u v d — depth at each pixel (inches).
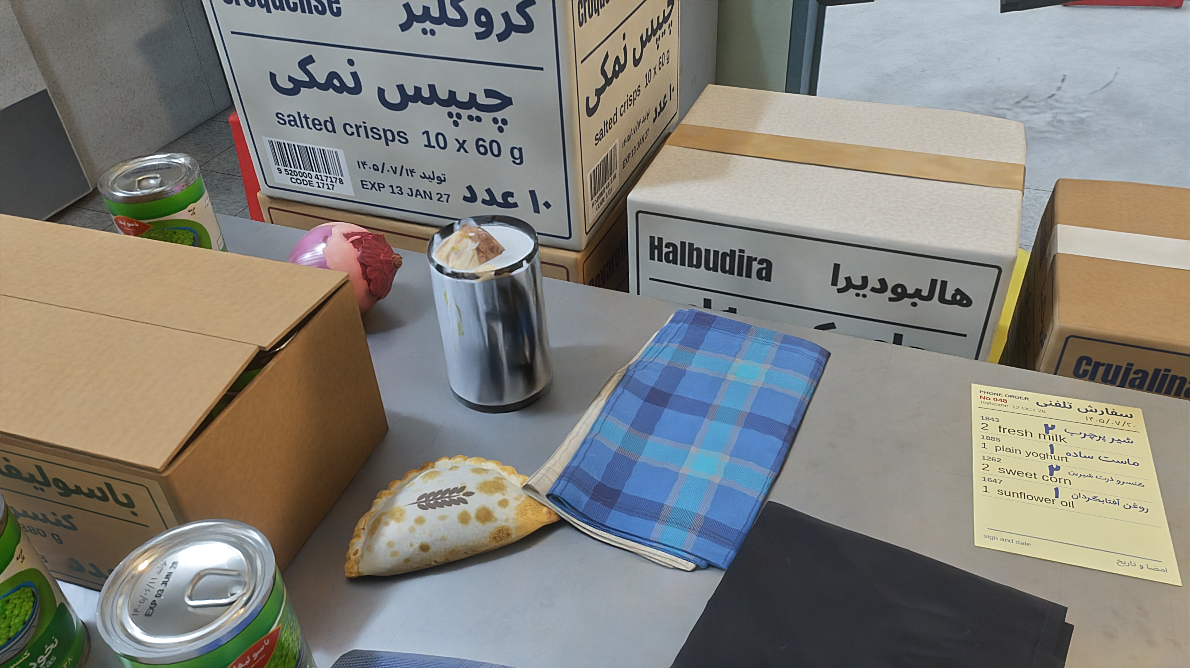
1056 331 28.59
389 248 28.71
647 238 32.37
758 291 31.88
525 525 21.64
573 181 31.54
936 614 19.77
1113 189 34.42
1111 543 21.23
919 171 32.06
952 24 138.40
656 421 24.54
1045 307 30.95
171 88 116.51
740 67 96.57
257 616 15.77
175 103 117.54
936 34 135.64
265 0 31.77
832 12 144.92
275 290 21.54
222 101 124.74
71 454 17.98
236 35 33.16
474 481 21.81
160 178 28.20
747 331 27.44
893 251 29.19
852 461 23.59
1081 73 122.37
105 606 15.94
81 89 105.03
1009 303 65.22
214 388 18.58
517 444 24.59
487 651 19.71
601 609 20.41
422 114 32.09
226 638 15.35
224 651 15.44
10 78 94.64
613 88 32.77
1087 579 20.53
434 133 32.39
